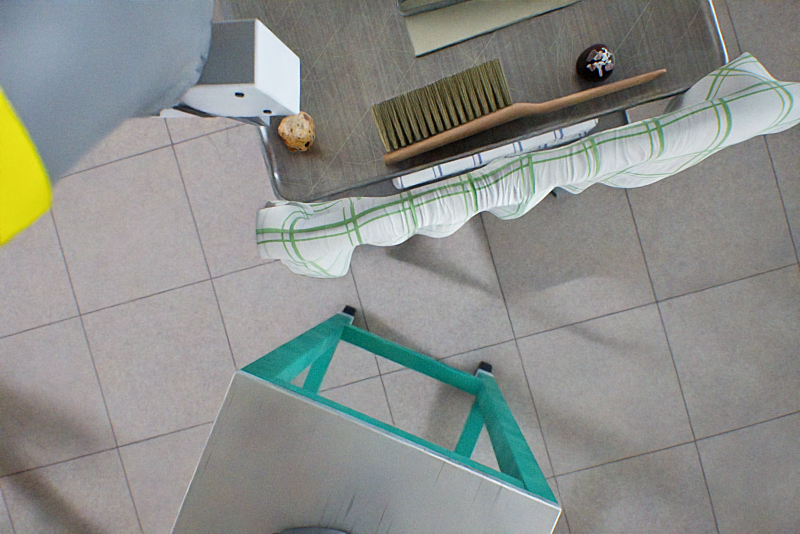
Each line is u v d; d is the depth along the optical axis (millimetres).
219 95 426
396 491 691
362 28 665
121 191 1558
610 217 1493
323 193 661
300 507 697
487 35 658
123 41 218
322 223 555
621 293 1496
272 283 1542
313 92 669
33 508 1588
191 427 1560
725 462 1490
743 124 535
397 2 646
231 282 1548
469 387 1313
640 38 649
